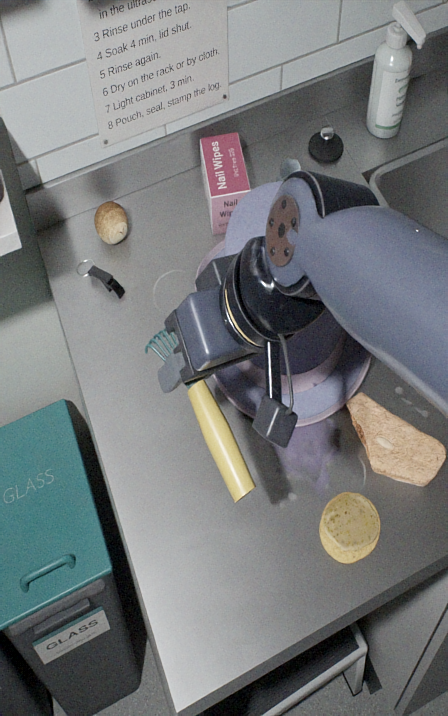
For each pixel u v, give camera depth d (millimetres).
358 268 417
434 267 379
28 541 1178
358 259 419
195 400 671
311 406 900
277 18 1025
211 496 846
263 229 891
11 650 1288
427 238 400
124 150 1052
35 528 1189
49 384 1319
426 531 817
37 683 1501
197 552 813
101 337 966
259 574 798
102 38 923
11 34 870
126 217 1030
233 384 917
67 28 897
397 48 1048
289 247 475
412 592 1194
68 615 1167
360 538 803
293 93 1115
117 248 1044
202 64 1015
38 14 869
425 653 1221
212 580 796
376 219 427
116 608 1277
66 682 1391
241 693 1414
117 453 878
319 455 868
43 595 1133
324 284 446
